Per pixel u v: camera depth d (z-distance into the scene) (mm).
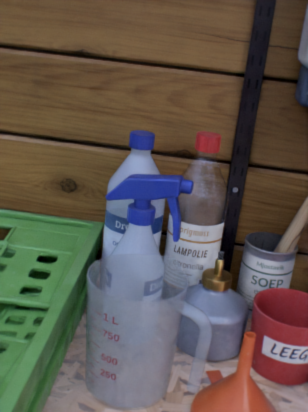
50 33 811
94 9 792
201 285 735
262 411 600
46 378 610
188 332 711
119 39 802
